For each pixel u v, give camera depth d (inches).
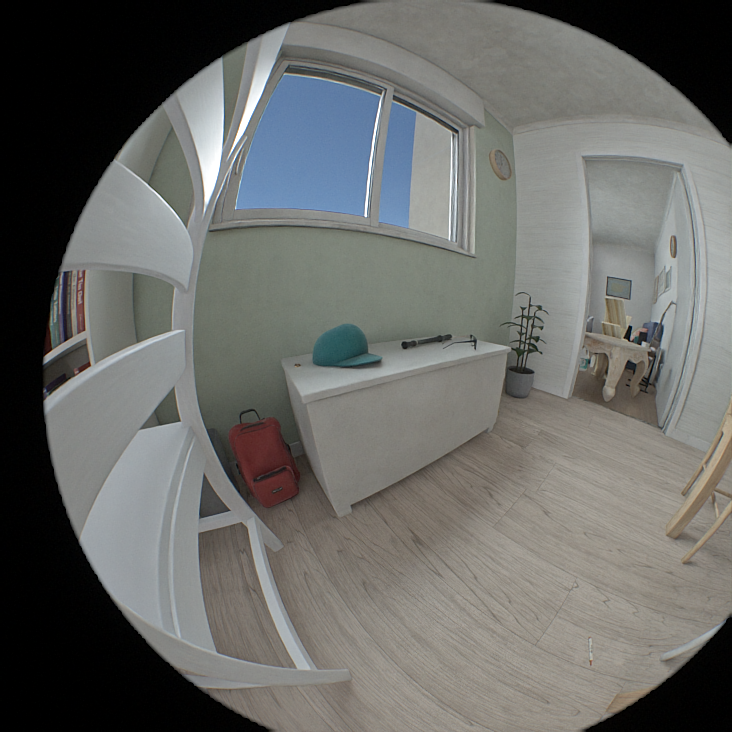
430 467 34.98
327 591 14.58
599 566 15.33
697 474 17.39
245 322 23.98
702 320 25.76
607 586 12.42
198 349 19.87
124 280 7.11
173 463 6.63
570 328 57.33
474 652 9.38
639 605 7.97
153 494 4.28
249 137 12.60
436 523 24.71
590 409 55.13
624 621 7.21
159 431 8.39
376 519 24.74
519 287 66.48
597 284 152.61
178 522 4.62
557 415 52.13
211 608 6.86
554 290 58.05
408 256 38.77
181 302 8.31
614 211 78.06
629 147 21.22
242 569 13.40
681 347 35.67
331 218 28.64
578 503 25.65
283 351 29.15
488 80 21.23
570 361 59.05
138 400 3.11
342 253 30.51
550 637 9.23
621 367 53.33
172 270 4.63
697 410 30.13
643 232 83.88
